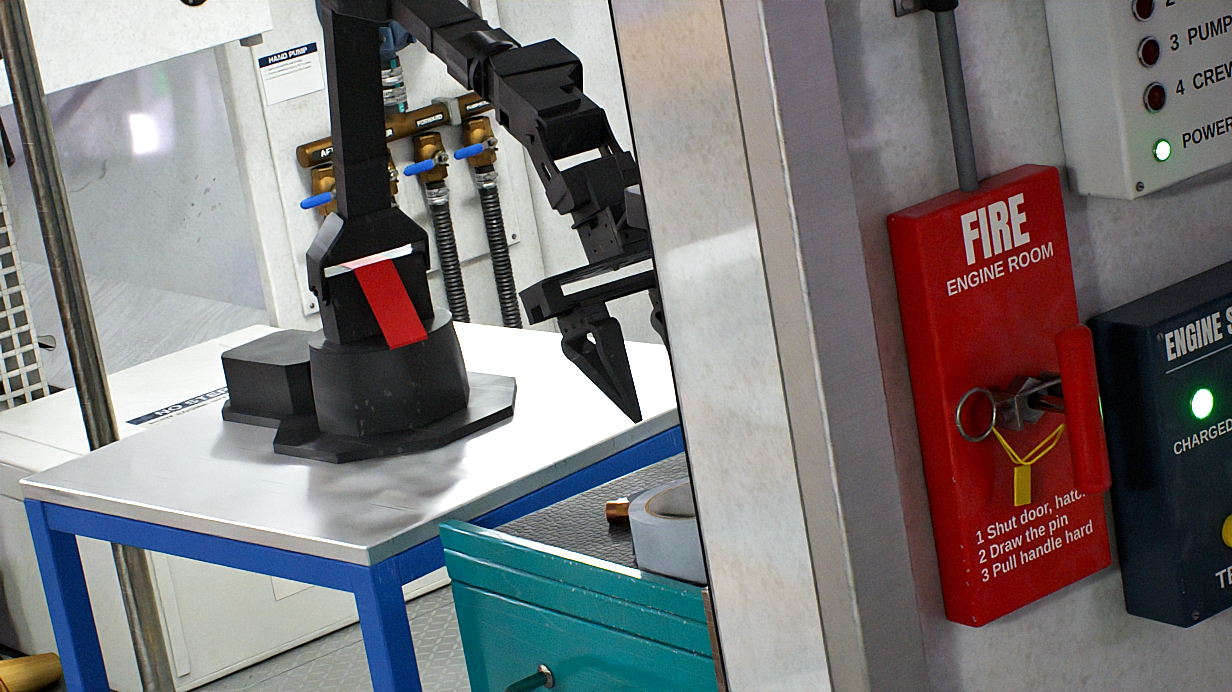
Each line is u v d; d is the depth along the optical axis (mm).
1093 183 2018
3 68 5195
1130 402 2050
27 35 4727
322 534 2529
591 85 5863
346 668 5111
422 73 5923
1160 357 2027
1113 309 2070
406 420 2732
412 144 5928
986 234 1961
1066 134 2024
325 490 2637
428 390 2736
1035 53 2009
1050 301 2000
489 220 5999
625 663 2319
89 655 2849
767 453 1948
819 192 1871
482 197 5990
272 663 5190
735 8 1847
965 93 1955
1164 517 2057
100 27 5290
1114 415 2065
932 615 2012
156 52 5357
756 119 1862
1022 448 2000
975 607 1992
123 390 5536
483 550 2428
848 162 1882
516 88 2361
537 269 6144
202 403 5369
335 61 2646
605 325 2297
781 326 1901
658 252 1976
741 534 1994
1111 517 2097
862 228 1941
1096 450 1947
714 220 1922
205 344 5742
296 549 2546
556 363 2883
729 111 1879
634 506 2336
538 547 2376
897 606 1945
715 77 1880
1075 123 2015
